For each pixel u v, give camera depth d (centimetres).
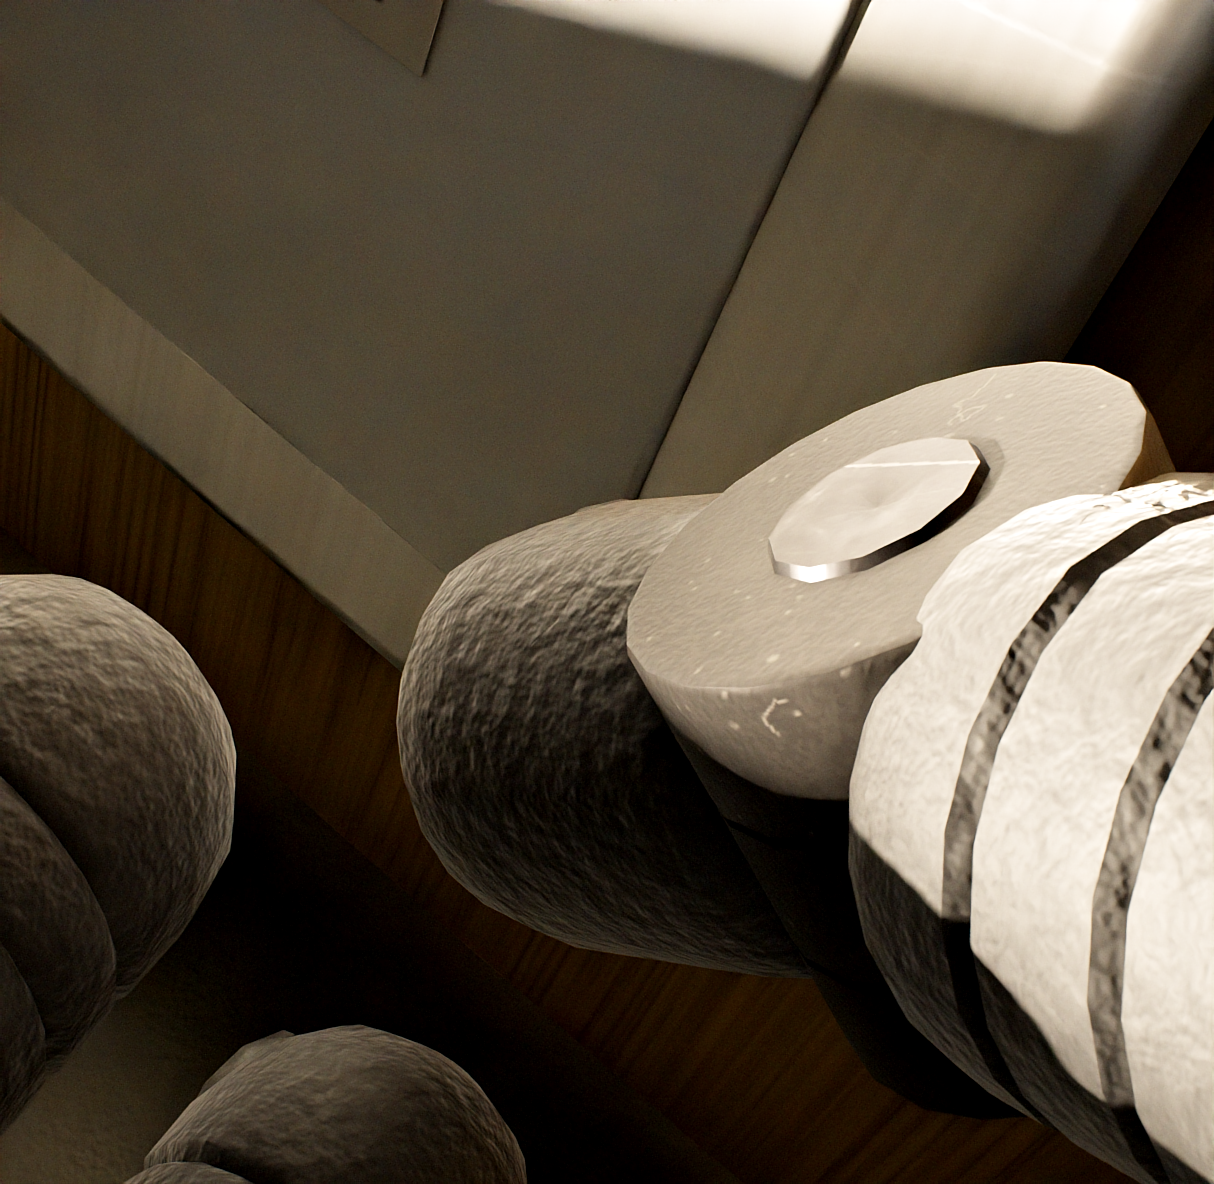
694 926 9.6
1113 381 8.8
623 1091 29.4
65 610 9.6
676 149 15.0
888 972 8.0
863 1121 24.0
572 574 10.1
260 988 28.7
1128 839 6.6
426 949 29.9
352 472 19.5
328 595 21.0
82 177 19.7
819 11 13.6
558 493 17.9
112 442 26.1
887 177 14.2
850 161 14.3
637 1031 25.9
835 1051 23.6
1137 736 6.6
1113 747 6.7
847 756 8.1
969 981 7.5
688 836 9.2
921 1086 9.1
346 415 19.1
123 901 9.3
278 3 16.7
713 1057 25.2
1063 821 6.8
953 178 13.8
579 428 17.3
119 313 20.7
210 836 9.9
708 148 14.8
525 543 10.6
